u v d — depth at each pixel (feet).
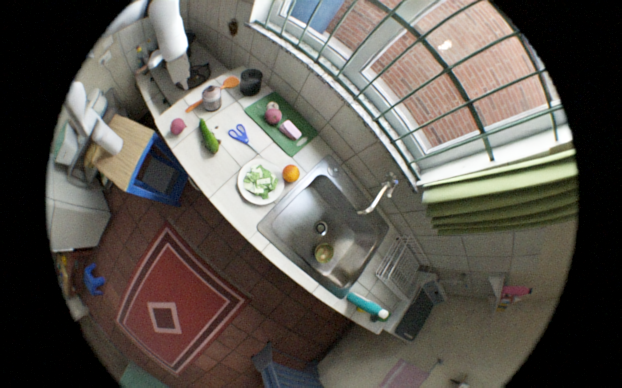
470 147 1.321
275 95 2.390
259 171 2.067
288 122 2.220
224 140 2.038
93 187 1.742
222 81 2.089
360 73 1.731
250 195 2.058
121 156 1.275
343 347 4.311
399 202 2.521
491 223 1.073
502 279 1.277
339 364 3.706
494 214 1.007
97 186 1.760
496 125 0.893
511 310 1.030
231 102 2.126
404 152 2.040
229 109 2.105
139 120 2.976
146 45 1.142
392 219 2.977
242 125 2.132
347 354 3.935
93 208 1.557
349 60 1.394
